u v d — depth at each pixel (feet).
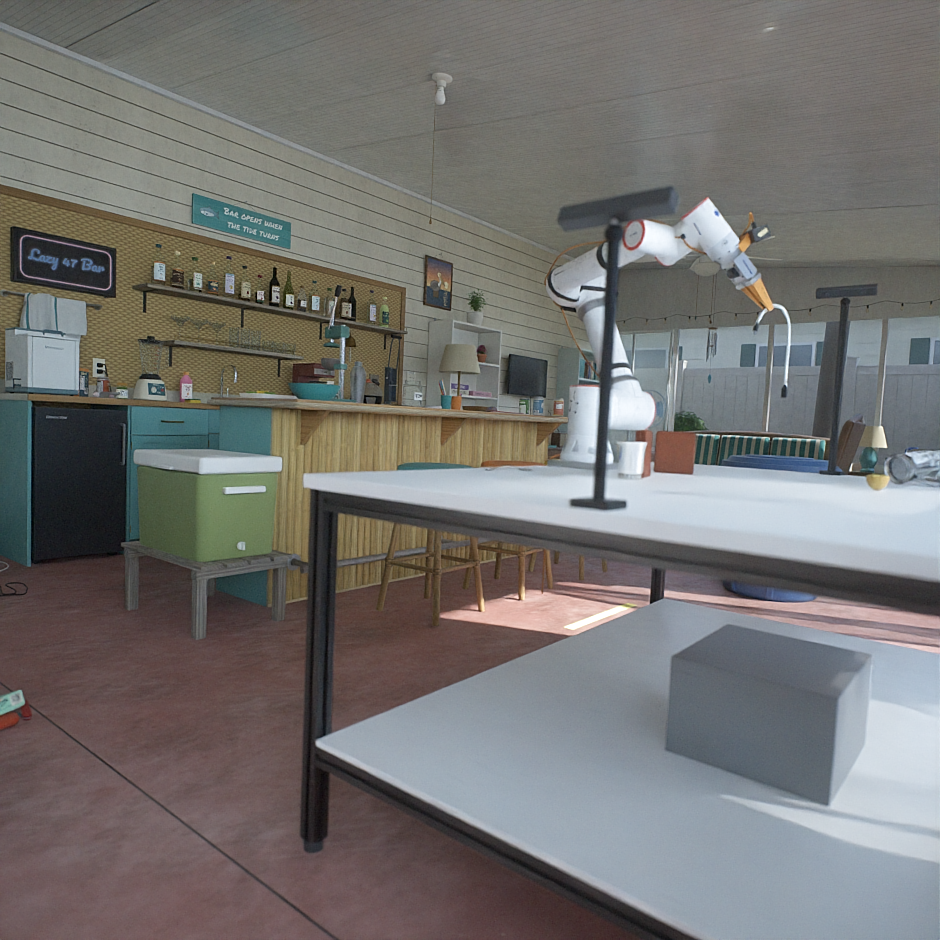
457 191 20.027
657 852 3.384
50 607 9.617
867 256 21.954
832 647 4.764
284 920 3.867
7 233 12.783
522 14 10.133
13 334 12.195
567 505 3.267
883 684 5.875
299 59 12.521
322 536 4.319
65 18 12.002
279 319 17.433
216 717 6.396
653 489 4.395
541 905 4.083
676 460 6.193
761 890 3.136
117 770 5.383
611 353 3.150
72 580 11.154
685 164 15.586
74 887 4.055
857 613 11.341
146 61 13.401
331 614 4.423
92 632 8.637
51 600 9.963
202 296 15.116
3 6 11.827
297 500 10.345
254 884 4.151
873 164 14.288
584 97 12.707
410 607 10.465
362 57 12.142
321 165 18.163
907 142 13.008
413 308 21.172
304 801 4.483
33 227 13.099
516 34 10.727
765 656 4.502
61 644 8.154
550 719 4.866
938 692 5.745
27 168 13.024
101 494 12.749
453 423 12.502
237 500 8.926
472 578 12.614
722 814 3.749
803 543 2.551
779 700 4.024
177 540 8.940
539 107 13.395
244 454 9.525
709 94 11.990
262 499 9.215
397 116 14.737
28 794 4.997
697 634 7.089
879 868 3.337
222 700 6.779
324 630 4.388
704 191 17.359
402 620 9.766
